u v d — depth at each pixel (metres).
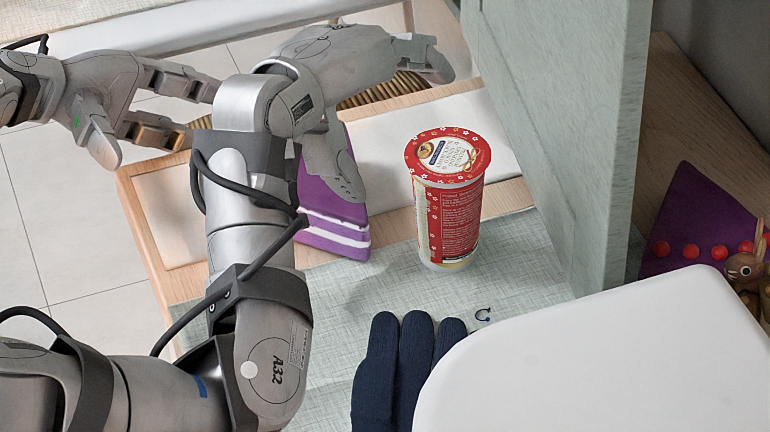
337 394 1.258
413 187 1.310
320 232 1.360
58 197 2.719
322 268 1.362
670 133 1.483
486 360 1.058
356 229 1.337
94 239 2.641
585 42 1.167
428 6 2.336
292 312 1.062
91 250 2.622
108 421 0.952
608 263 1.204
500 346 1.067
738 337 1.067
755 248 1.181
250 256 1.064
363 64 1.145
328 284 1.347
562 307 1.095
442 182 1.272
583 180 1.223
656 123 1.494
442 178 1.276
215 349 1.048
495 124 1.494
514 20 1.368
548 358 1.058
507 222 1.398
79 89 1.428
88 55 1.440
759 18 1.418
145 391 0.973
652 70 1.552
